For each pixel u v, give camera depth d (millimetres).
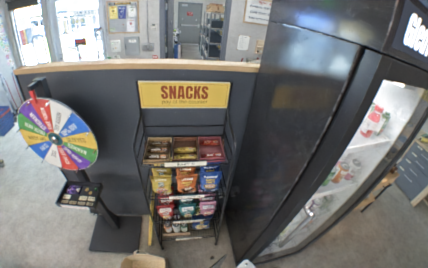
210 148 1029
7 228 974
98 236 1261
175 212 1392
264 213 807
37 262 873
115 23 2609
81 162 829
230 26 3012
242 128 1155
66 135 723
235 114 1083
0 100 2086
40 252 959
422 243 1156
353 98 360
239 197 1207
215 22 4538
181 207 1129
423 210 1560
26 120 632
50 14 2267
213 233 1375
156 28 2790
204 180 1032
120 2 2446
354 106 357
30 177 1570
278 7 672
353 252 1291
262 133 865
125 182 1266
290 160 621
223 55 3278
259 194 878
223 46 3195
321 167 461
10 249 831
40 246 1003
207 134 1131
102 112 916
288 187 623
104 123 956
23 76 693
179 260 1254
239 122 1123
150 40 2902
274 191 726
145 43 2866
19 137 2058
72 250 1096
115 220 1322
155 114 986
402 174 1941
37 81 579
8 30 2070
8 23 2006
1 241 837
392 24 247
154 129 1041
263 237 796
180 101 938
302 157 552
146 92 875
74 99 839
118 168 1172
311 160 522
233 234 1333
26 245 946
